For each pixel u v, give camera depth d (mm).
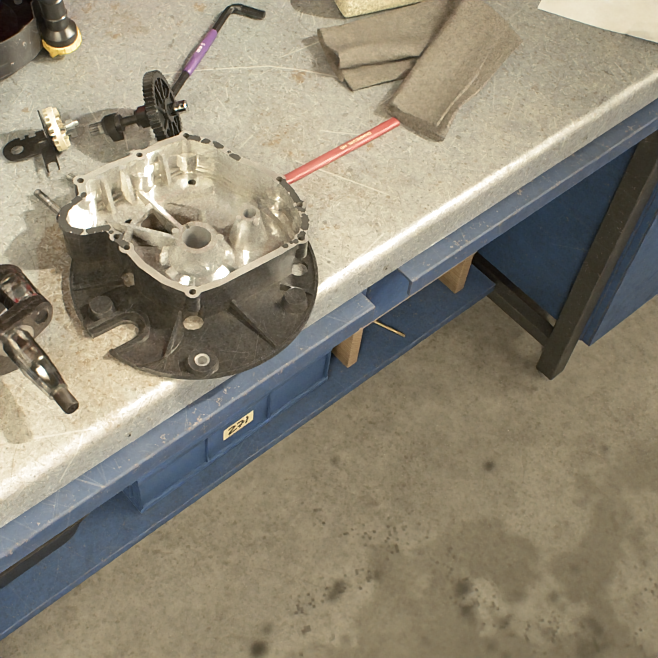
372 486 1871
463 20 1175
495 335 2091
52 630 1678
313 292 967
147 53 1152
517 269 1985
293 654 1685
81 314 931
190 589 1733
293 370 1009
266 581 1752
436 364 2038
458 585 1774
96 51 1146
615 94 1174
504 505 1871
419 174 1078
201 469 1691
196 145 1016
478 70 1154
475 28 1176
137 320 935
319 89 1142
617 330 2124
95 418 878
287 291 954
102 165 1050
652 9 1267
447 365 2039
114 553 1612
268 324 944
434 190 1067
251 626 1706
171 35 1173
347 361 1830
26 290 872
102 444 887
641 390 2042
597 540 1845
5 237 986
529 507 1873
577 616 1763
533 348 2080
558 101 1160
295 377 1726
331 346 1033
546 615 1759
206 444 1649
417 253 1072
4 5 1176
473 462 1917
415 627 1726
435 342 2069
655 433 1987
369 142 1099
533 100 1158
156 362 912
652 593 1798
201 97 1119
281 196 999
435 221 1052
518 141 1119
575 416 1994
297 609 1728
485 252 2037
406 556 1798
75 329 930
